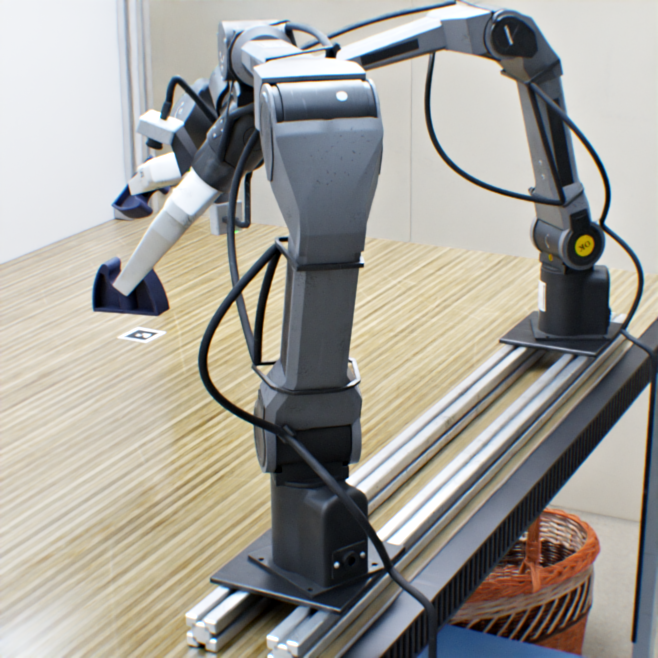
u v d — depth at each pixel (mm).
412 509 1378
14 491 1493
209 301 2090
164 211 1359
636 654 2362
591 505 3465
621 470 3401
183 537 1394
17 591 1294
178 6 3578
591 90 3161
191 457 1572
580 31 3132
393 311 2039
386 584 1295
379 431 1635
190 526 1416
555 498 3505
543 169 1748
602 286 1795
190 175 1366
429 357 1861
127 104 2504
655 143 3131
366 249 2339
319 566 1212
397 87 3373
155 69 3664
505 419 1585
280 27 1309
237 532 1403
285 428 1185
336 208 1060
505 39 1642
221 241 2393
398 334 1946
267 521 1425
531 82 1668
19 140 2279
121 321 2009
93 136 2453
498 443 1524
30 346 1915
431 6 1685
